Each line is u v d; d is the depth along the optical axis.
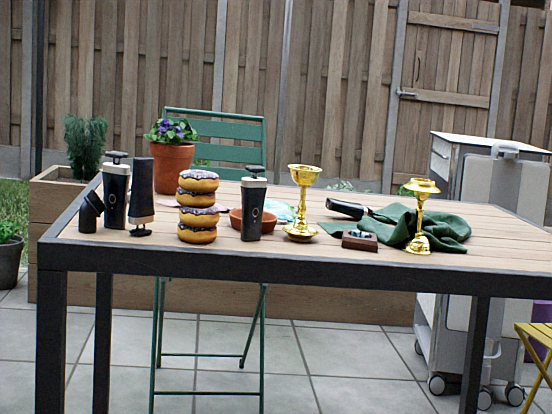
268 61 5.858
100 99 5.716
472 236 1.597
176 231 1.303
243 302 3.138
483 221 1.802
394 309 3.247
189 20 5.746
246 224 1.277
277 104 5.929
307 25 5.888
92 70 5.670
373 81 6.013
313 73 5.928
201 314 3.117
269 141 5.971
